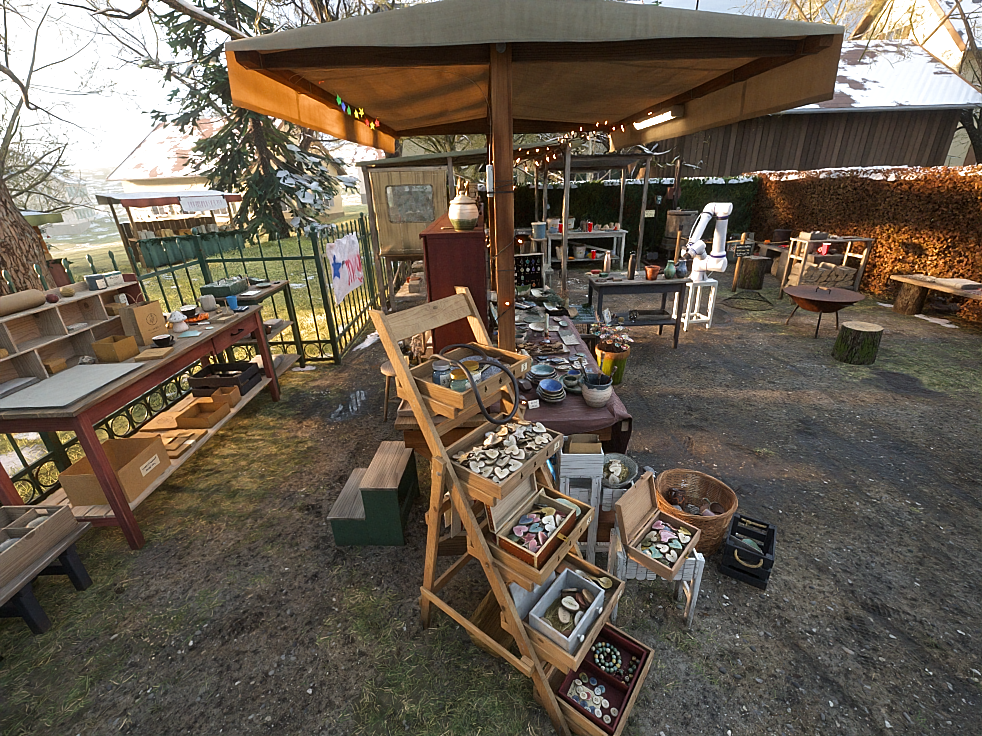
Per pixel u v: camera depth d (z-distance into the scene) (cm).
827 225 739.1
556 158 734.4
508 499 147.3
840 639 174.9
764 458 287.0
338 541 227.0
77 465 230.9
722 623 182.5
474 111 314.7
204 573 214.0
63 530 197.8
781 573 204.4
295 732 150.5
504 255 155.0
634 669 157.1
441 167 540.9
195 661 174.1
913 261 593.6
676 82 193.3
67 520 199.8
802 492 255.5
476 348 159.4
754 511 242.3
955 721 147.9
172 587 206.9
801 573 204.1
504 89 135.0
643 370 422.5
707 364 431.4
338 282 444.5
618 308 624.2
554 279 816.7
